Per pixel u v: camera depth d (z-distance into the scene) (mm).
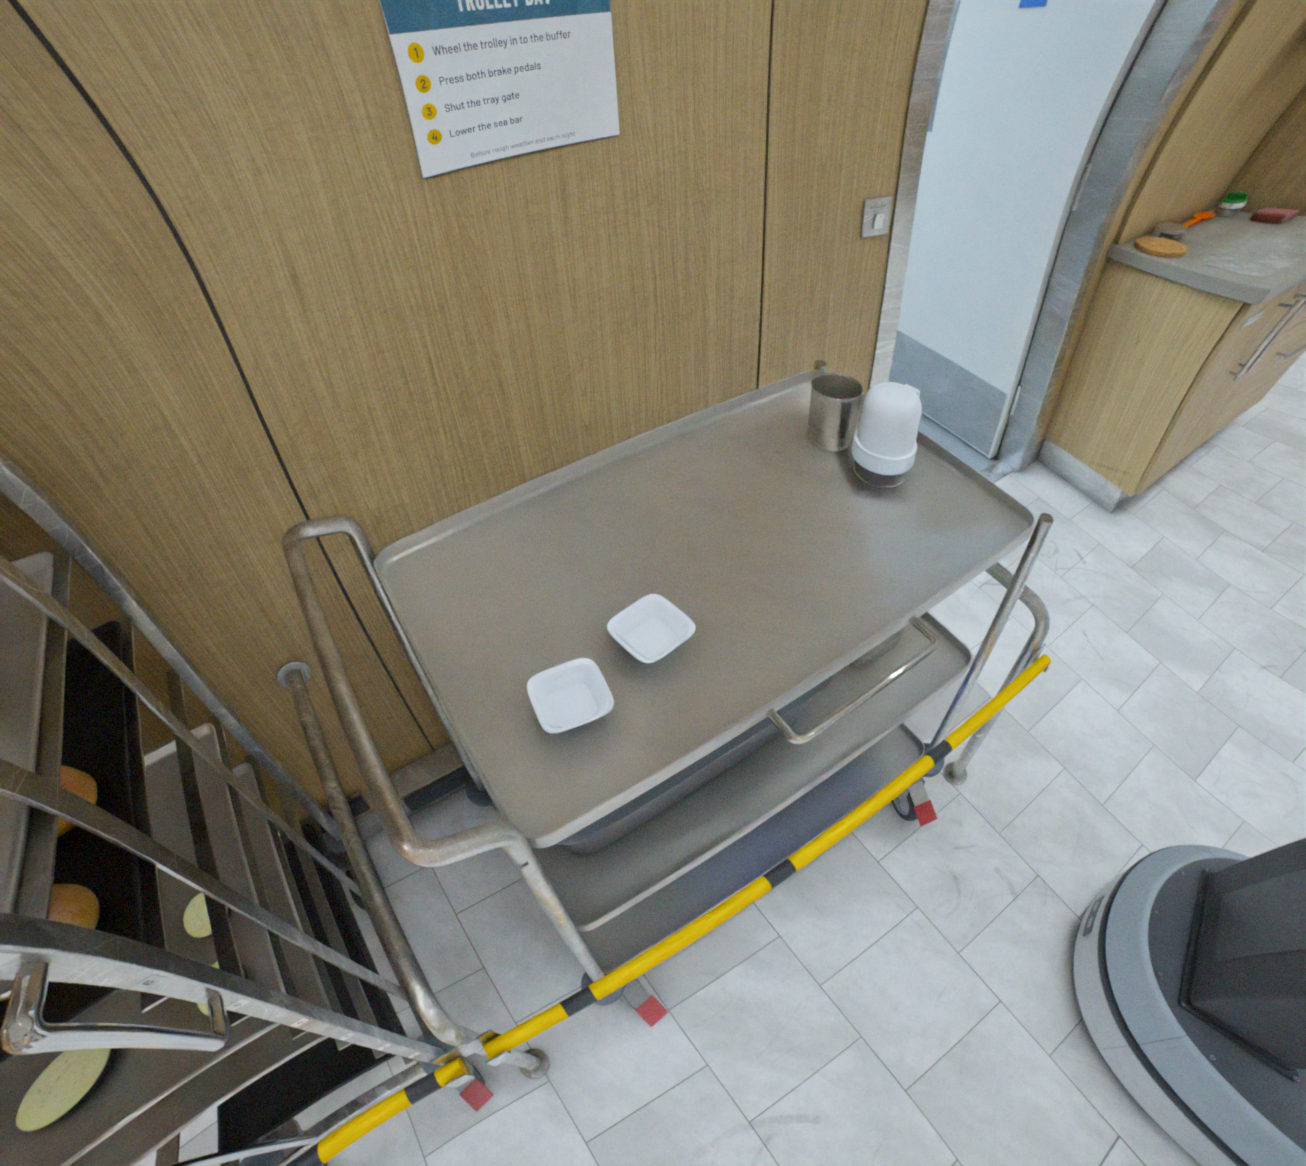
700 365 1275
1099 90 1559
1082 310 2005
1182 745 1672
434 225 831
